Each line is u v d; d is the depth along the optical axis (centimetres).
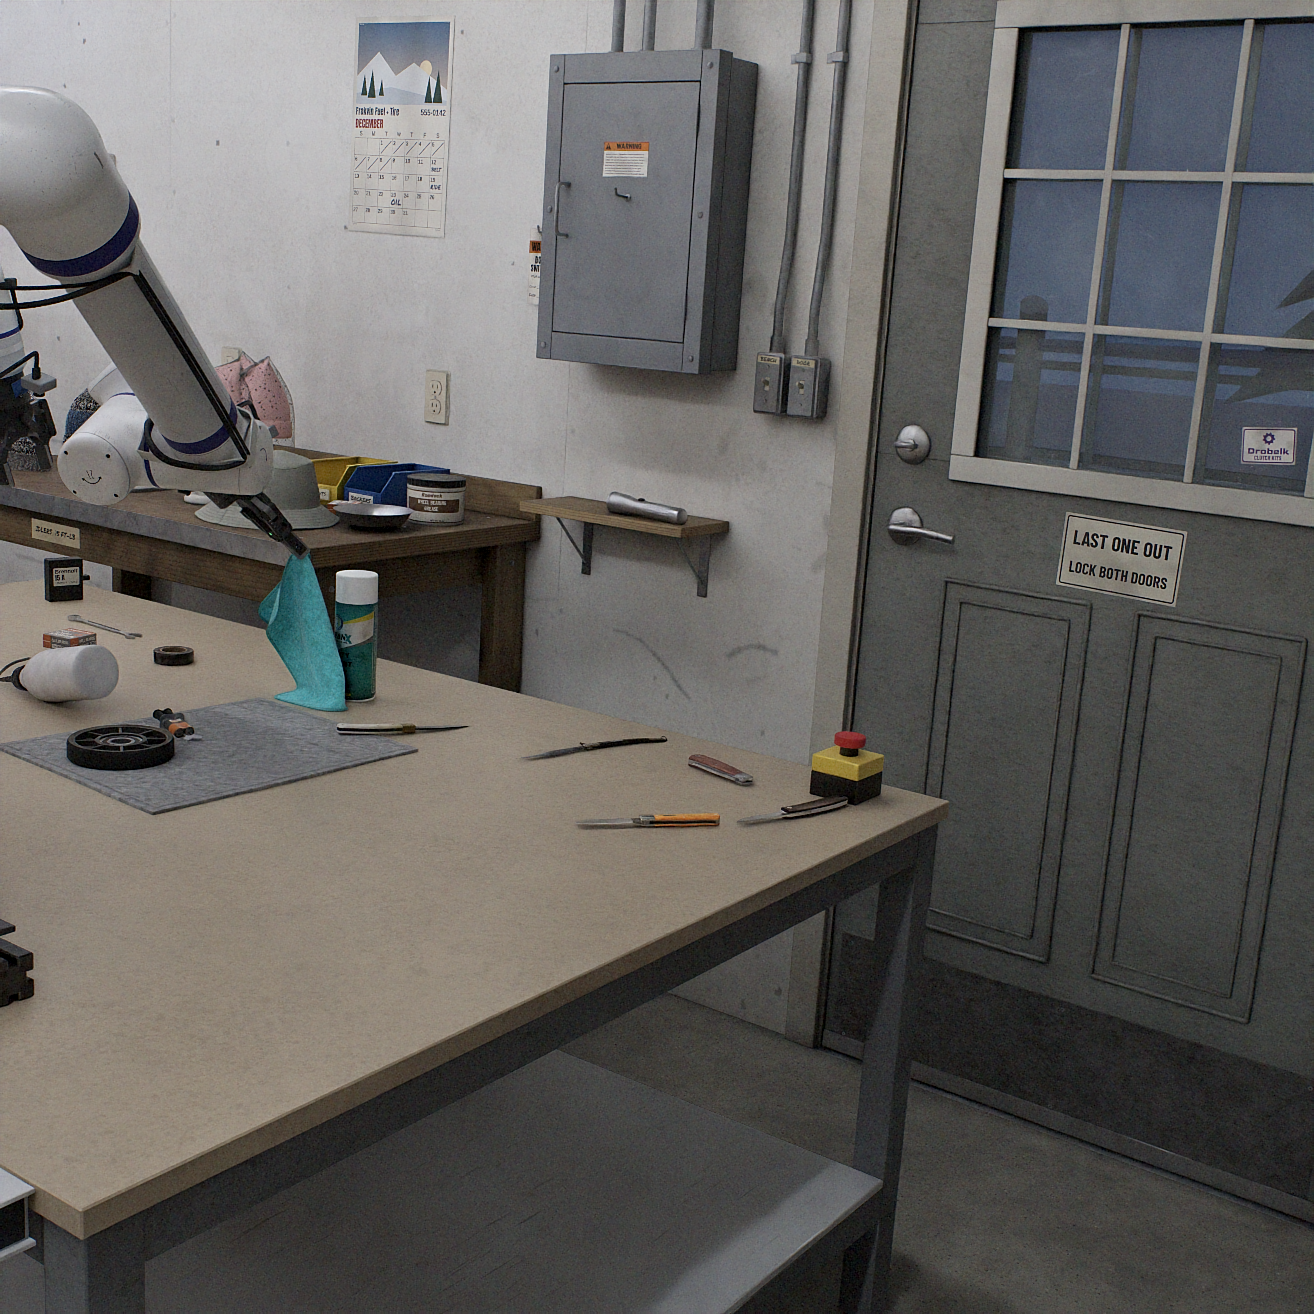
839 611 295.5
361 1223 204.3
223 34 369.9
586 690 334.9
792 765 226.2
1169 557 260.8
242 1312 185.6
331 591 295.7
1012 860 284.4
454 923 163.9
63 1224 112.7
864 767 210.1
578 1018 156.6
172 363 193.2
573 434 327.4
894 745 294.9
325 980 149.0
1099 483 265.0
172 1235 119.6
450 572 326.2
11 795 193.3
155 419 203.2
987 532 278.5
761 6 289.3
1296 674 251.9
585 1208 210.7
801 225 290.8
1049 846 280.0
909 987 217.5
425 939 159.6
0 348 242.9
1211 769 261.7
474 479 341.5
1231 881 262.4
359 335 358.3
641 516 307.3
